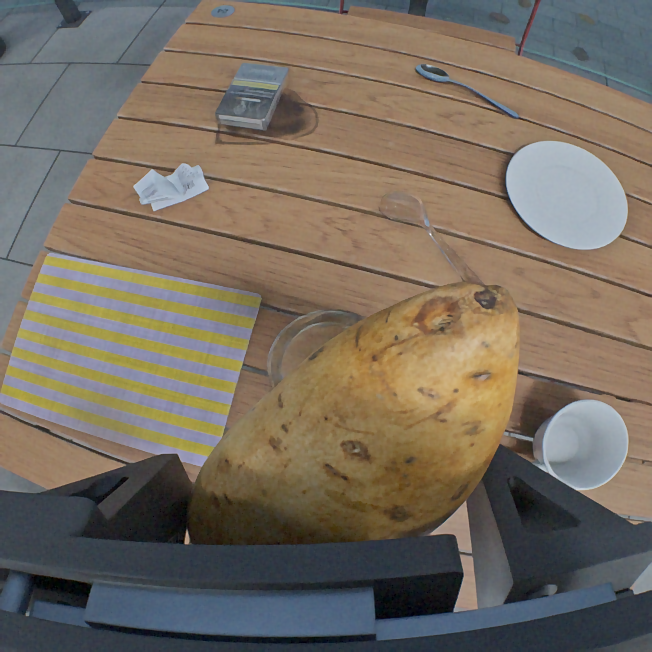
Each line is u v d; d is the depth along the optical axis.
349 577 0.060
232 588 0.061
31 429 0.443
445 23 0.923
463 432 0.083
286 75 0.524
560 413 0.386
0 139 1.380
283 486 0.089
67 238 0.495
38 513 0.071
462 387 0.080
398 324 0.085
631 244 0.497
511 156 0.523
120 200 0.505
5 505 0.072
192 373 0.456
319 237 0.494
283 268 0.486
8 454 0.436
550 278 0.486
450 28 0.918
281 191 0.511
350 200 0.505
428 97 0.541
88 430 0.441
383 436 0.083
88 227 0.498
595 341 0.470
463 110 0.537
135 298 0.473
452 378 0.079
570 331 0.472
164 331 0.465
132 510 0.089
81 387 0.451
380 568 0.061
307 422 0.088
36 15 1.555
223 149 0.521
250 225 0.497
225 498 0.096
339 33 0.569
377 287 0.482
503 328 0.079
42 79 1.445
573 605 0.058
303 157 0.518
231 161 0.517
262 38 0.567
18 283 1.250
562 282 0.485
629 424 0.448
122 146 0.524
